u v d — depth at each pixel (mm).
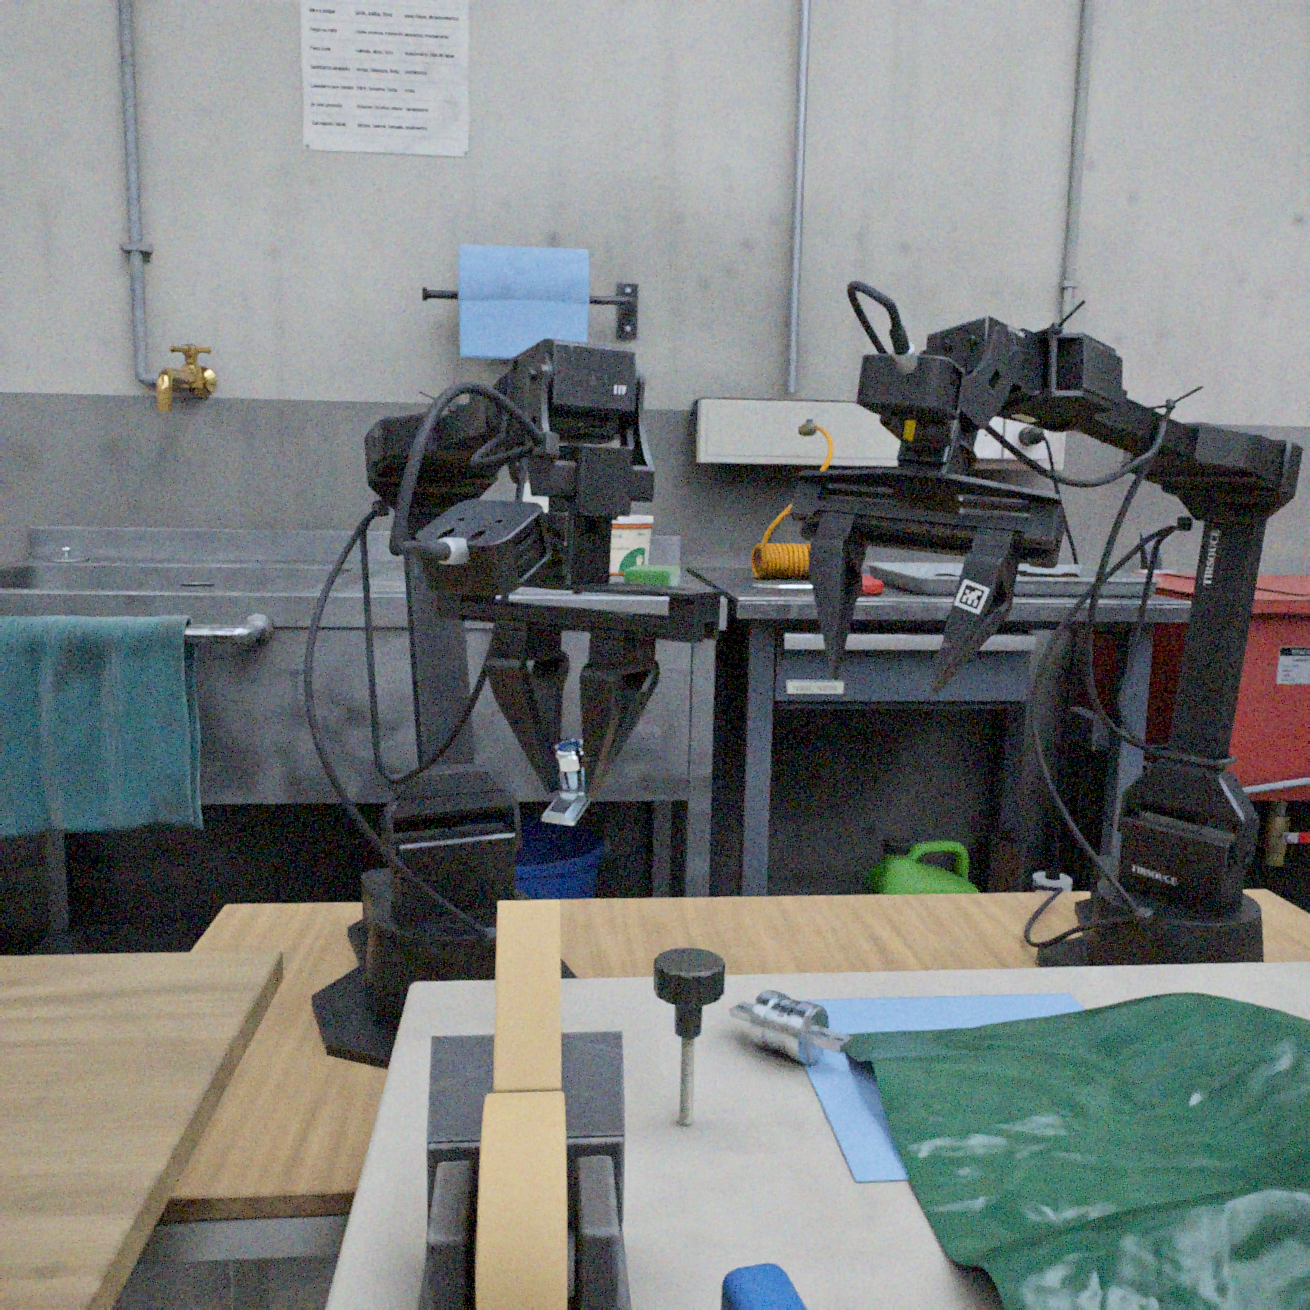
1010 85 2208
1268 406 2351
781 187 2194
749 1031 616
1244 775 1846
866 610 1714
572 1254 406
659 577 1717
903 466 651
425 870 867
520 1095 357
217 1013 581
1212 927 895
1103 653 2201
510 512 522
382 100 2102
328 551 2195
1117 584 1805
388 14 2082
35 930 2261
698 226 2190
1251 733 1836
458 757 893
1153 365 2316
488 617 613
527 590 1786
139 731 1557
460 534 508
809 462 2177
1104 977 693
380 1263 429
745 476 2268
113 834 2249
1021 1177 478
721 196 2186
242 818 2269
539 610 597
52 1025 565
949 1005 650
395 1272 425
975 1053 563
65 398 2124
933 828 2414
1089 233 2264
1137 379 2316
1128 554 954
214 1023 570
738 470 2265
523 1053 425
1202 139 2259
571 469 565
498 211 2151
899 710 2369
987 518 640
